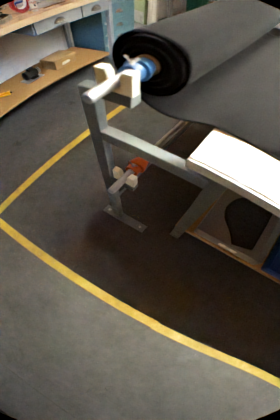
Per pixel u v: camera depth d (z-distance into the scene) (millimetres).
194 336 1026
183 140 1519
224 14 370
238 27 388
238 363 941
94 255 1212
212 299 1108
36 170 1432
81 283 1150
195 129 1564
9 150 1510
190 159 426
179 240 1242
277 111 488
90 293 1129
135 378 926
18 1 1009
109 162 691
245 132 447
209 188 596
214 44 350
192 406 848
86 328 1050
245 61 655
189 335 1030
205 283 1144
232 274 1159
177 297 1118
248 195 412
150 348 1004
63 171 1424
